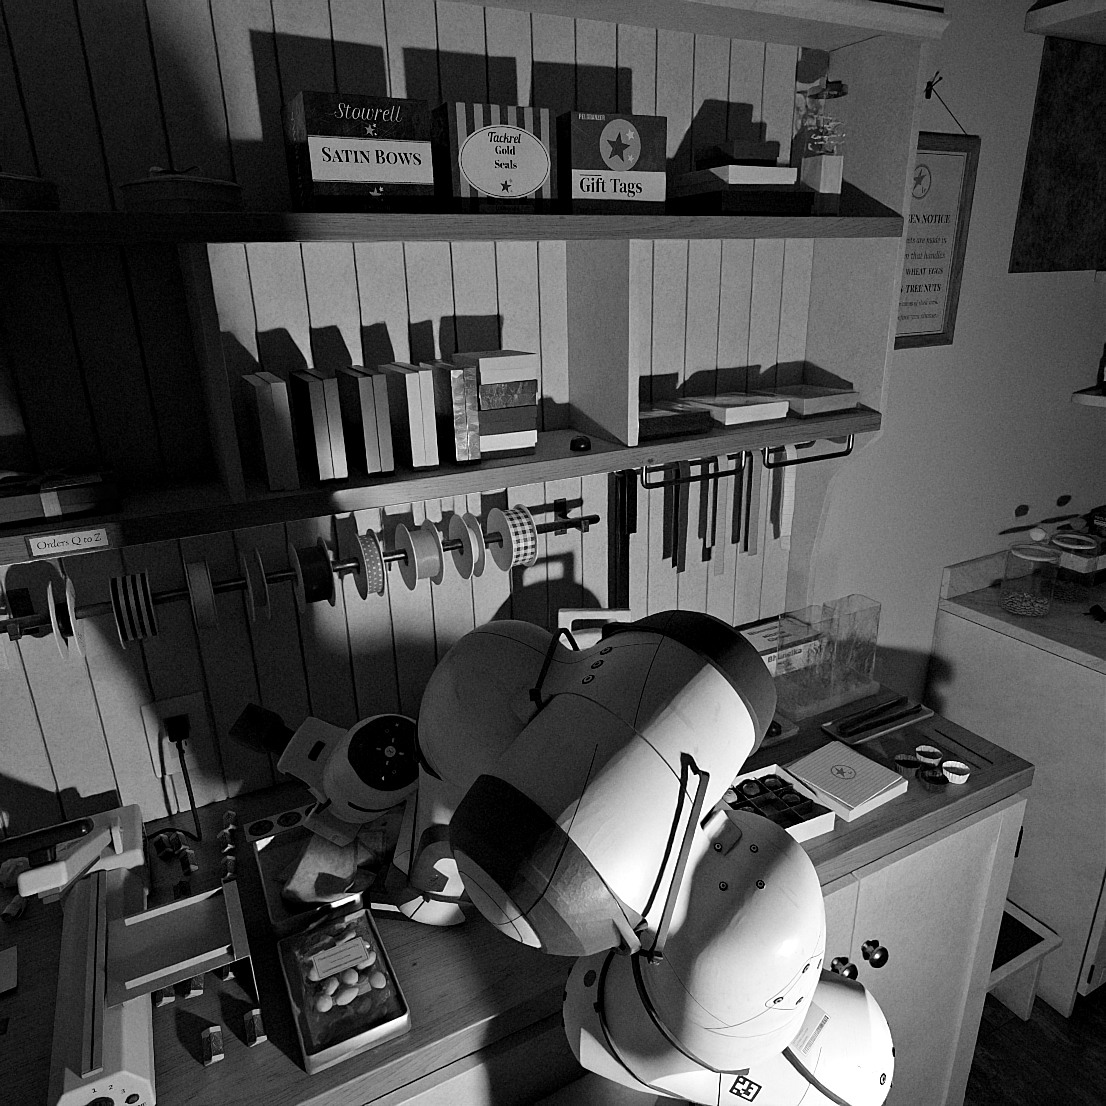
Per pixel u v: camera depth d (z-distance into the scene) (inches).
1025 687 71.28
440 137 39.29
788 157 54.54
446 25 42.23
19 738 42.58
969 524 76.81
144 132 37.52
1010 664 72.19
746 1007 17.07
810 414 53.77
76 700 43.35
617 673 17.59
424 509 49.87
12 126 35.26
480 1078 35.01
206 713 46.66
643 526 57.87
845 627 72.64
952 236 64.38
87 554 41.55
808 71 53.31
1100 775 66.63
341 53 40.35
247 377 40.51
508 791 15.94
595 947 15.82
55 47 35.17
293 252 41.96
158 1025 34.26
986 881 52.07
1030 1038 71.60
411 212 38.57
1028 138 65.51
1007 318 70.74
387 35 41.10
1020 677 71.54
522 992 35.36
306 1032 33.58
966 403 71.48
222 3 37.49
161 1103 31.00
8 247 36.41
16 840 27.50
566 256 49.03
